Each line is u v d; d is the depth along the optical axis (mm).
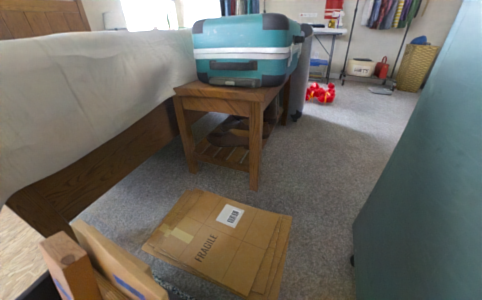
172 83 675
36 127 332
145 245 611
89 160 514
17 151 317
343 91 2197
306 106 1730
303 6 2480
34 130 330
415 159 278
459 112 199
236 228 646
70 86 384
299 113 1349
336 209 727
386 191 360
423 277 201
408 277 228
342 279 502
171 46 665
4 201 316
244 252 569
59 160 394
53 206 435
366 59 2259
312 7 2443
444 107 227
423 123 272
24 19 1342
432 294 181
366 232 410
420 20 2015
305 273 528
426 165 247
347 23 2381
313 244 608
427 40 2091
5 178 318
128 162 658
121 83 505
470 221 159
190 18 3224
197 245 592
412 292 212
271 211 742
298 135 1257
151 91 596
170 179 924
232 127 991
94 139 466
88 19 1861
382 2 1820
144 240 637
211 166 1004
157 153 1129
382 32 2264
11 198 342
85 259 243
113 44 471
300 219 700
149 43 587
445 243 183
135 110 568
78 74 396
